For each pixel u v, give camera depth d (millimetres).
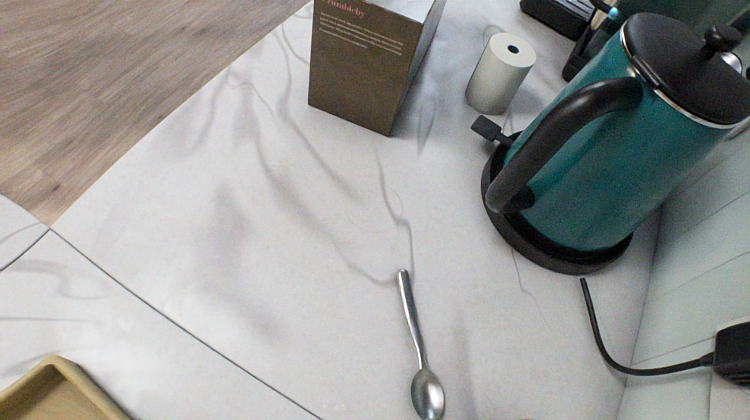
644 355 396
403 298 390
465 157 496
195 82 1605
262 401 333
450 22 615
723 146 445
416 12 365
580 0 645
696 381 309
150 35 1680
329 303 381
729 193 393
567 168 368
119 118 1463
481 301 412
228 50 1716
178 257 374
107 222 375
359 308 385
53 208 1259
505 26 639
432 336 386
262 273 382
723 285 337
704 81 284
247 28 1799
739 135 426
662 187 340
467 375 375
